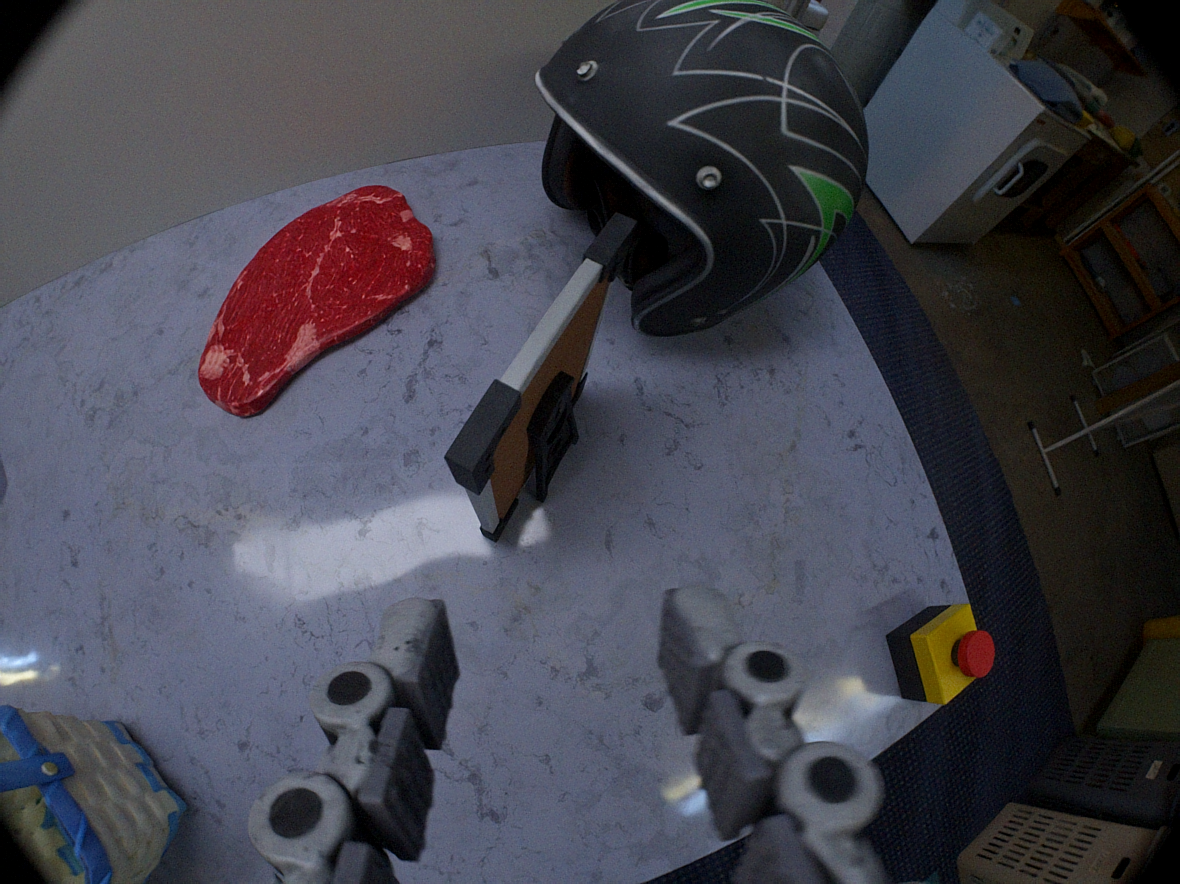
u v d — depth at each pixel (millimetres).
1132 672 1196
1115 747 912
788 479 390
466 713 293
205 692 259
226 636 277
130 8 171
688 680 78
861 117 234
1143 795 662
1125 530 1590
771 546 368
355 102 355
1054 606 1348
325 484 328
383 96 362
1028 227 2345
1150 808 612
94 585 261
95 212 303
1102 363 2019
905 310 1658
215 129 308
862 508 393
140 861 153
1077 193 2125
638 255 384
